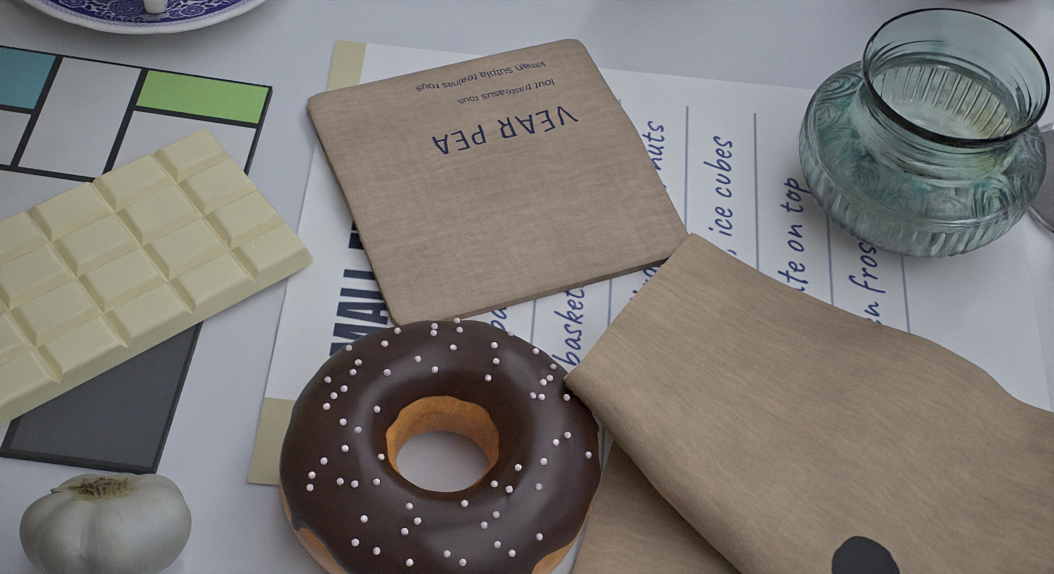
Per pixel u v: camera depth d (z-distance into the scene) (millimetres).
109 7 645
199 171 602
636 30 680
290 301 580
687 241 605
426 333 529
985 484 546
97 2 647
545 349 577
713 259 601
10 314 558
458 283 585
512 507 491
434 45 665
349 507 488
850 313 595
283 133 630
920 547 525
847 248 616
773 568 510
